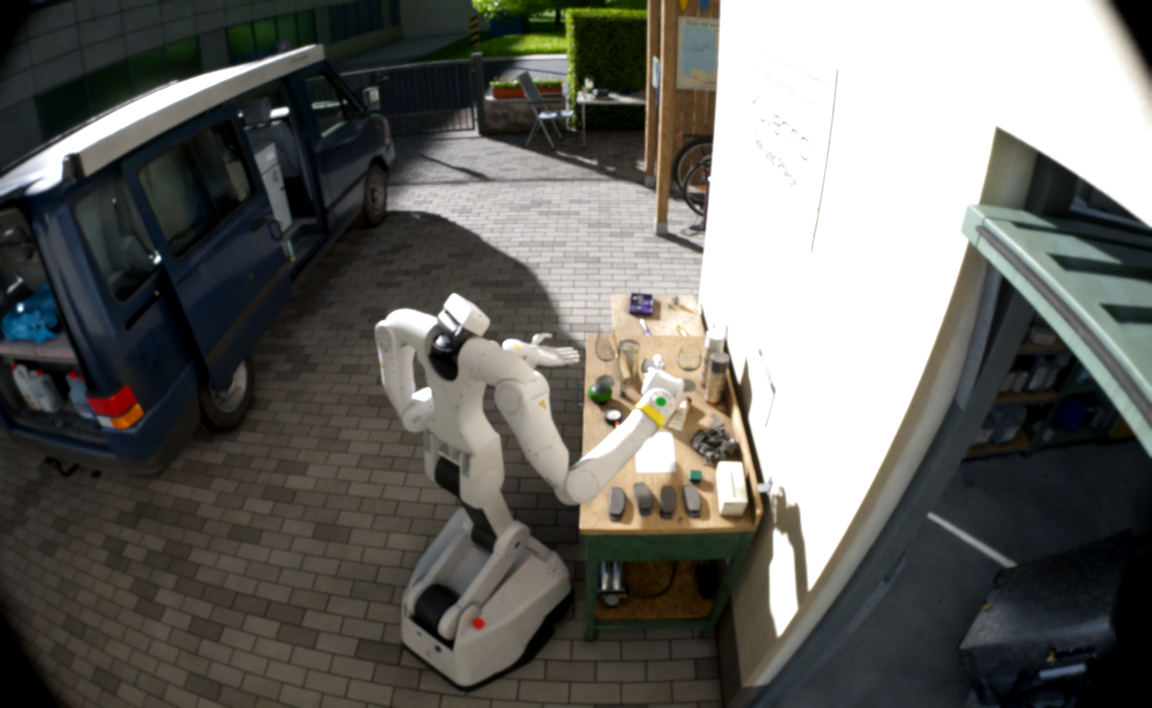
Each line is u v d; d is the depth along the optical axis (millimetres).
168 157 2498
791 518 1370
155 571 2172
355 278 4593
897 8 730
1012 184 585
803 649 1355
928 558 2227
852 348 1060
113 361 1959
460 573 1947
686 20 4994
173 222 2642
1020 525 2262
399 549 2457
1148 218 299
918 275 792
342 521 2573
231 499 2631
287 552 2389
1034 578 1548
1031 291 447
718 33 5046
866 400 986
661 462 1791
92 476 2419
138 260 2314
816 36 1115
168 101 2243
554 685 1913
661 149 4631
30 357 2126
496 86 7863
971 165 613
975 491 2515
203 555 2308
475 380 1427
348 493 2725
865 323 999
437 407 1537
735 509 1578
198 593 2118
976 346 717
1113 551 1221
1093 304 371
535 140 7792
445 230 5303
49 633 1671
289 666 1889
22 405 2329
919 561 2223
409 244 5084
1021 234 494
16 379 2211
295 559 2360
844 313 1102
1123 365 306
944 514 2428
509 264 4692
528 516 2631
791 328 1451
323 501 2672
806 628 1315
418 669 1953
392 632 2089
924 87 704
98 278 1875
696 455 1810
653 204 5723
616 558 1684
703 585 2066
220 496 2641
